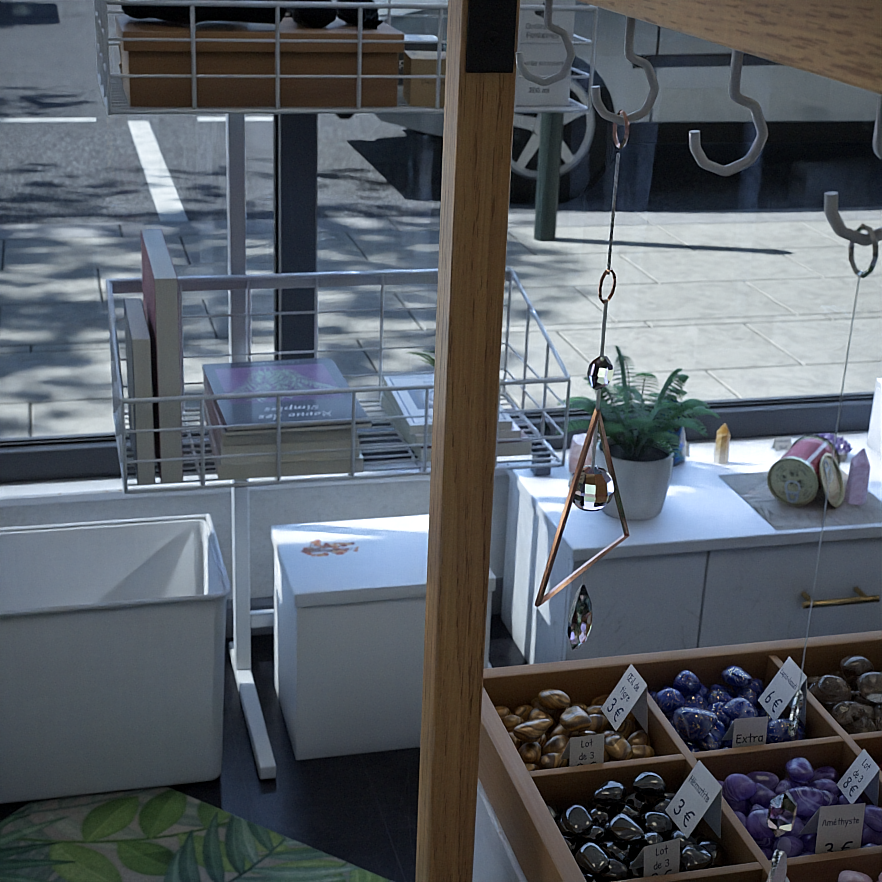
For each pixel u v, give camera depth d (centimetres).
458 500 75.1
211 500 256.4
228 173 219.8
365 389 202.5
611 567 236.4
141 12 184.7
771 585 245.3
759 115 43.9
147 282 206.0
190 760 221.3
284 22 194.8
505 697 95.4
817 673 100.9
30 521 249.7
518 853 83.8
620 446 247.9
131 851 208.2
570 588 236.2
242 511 239.9
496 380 73.2
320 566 228.6
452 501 75.0
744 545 240.1
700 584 241.8
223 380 218.4
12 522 249.0
